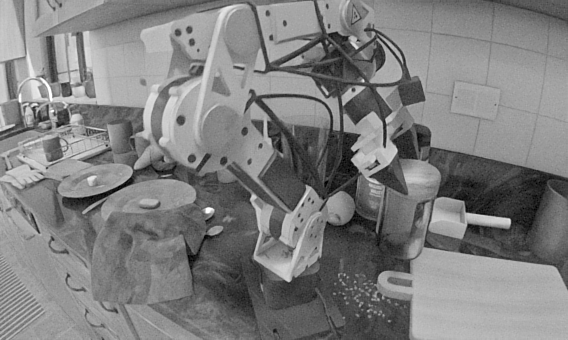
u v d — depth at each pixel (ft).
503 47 1.793
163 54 3.394
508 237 2.016
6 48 5.056
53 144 3.204
